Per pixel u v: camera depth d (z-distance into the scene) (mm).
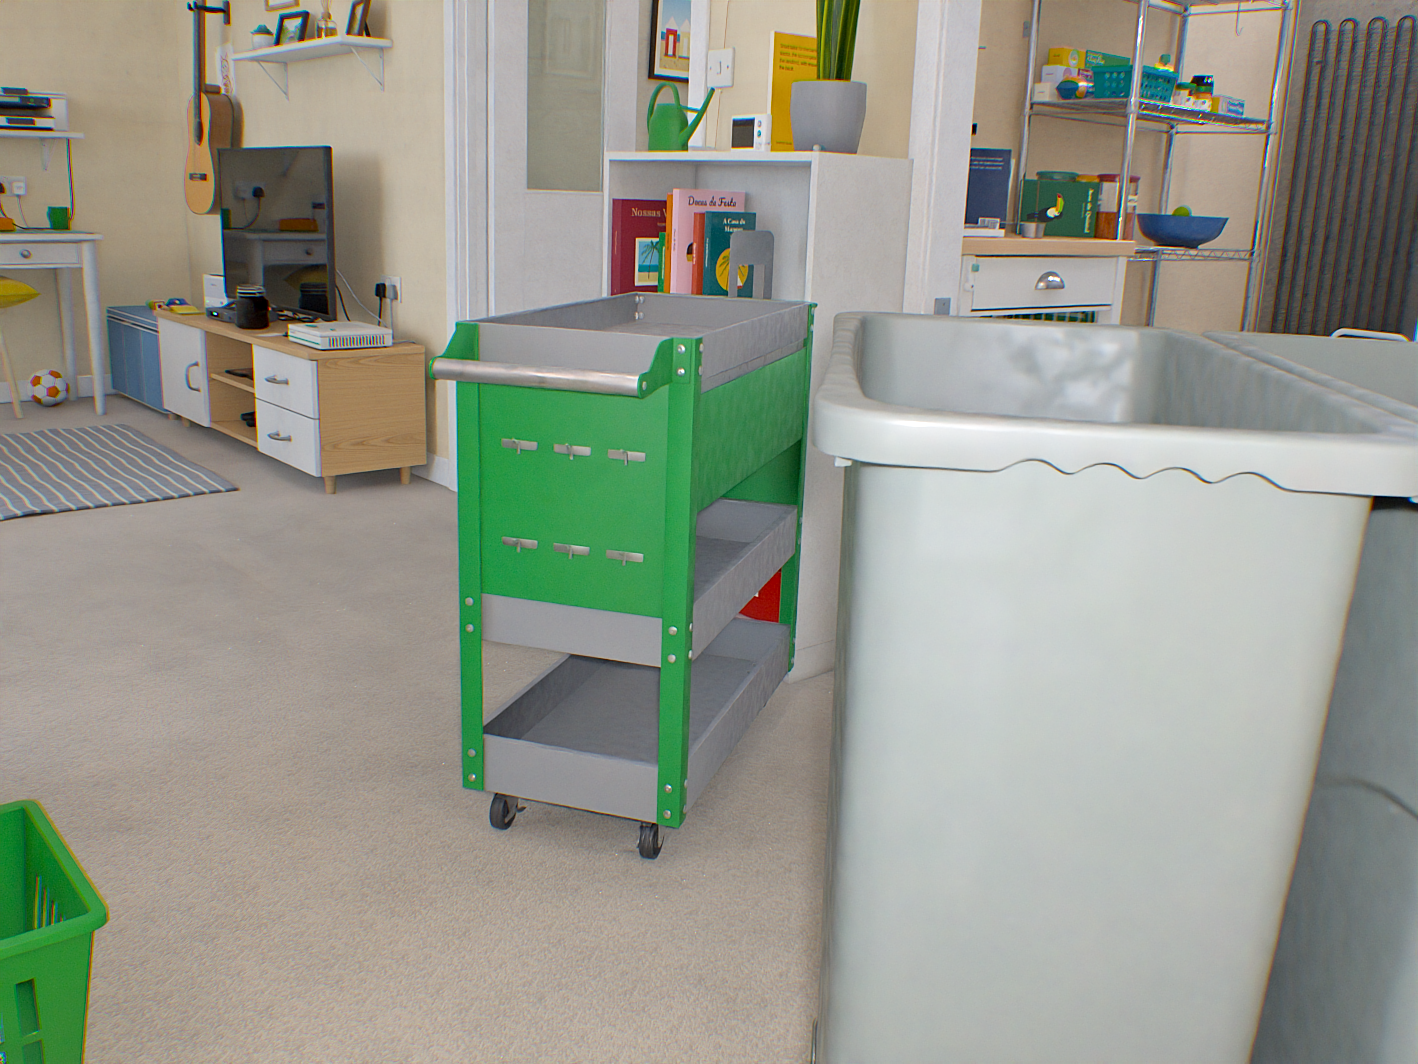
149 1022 1452
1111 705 566
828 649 2625
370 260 4324
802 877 1836
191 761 2117
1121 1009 612
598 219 4120
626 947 1647
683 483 1680
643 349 1656
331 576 3147
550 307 1991
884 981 630
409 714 2347
